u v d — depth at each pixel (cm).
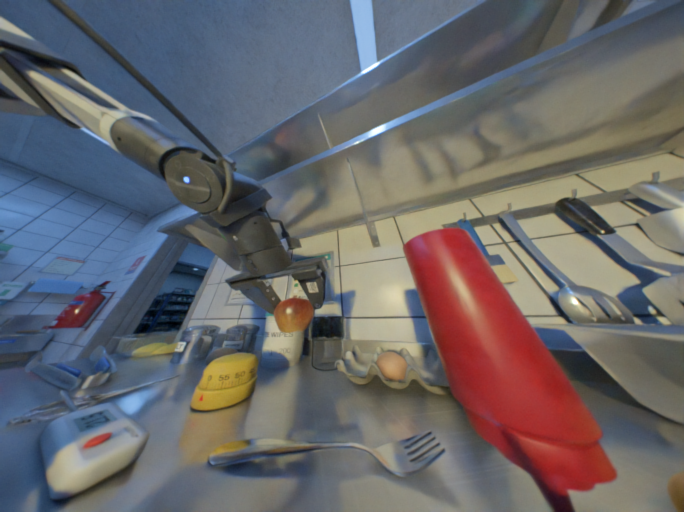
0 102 14.1
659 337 10.6
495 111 24.7
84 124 13.9
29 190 140.0
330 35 75.9
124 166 139.5
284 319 19.0
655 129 27.6
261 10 69.3
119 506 7.8
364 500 7.8
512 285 29.1
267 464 9.8
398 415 14.3
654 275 23.2
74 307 98.6
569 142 29.5
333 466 9.6
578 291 23.2
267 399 17.4
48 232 143.5
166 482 8.9
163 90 93.2
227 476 9.1
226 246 63.6
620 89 22.5
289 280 52.1
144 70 85.6
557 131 27.7
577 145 30.1
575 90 22.5
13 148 123.0
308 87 93.1
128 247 175.2
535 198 34.9
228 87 92.5
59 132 113.3
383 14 70.8
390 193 41.3
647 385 13.1
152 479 9.0
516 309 8.7
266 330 31.8
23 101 14.6
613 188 30.3
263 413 15.0
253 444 10.8
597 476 5.6
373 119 47.6
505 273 28.3
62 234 149.6
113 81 89.3
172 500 8.0
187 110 102.5
